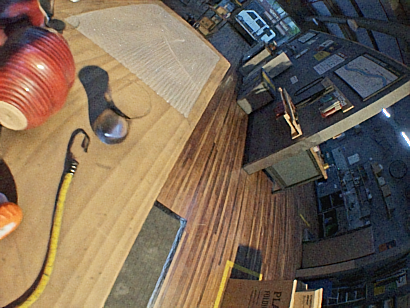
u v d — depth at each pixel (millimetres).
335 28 4375
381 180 2932
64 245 142
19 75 83
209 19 3202
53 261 120
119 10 377
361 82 1194
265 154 1908
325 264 1936
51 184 159
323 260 2039
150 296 822
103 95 257
